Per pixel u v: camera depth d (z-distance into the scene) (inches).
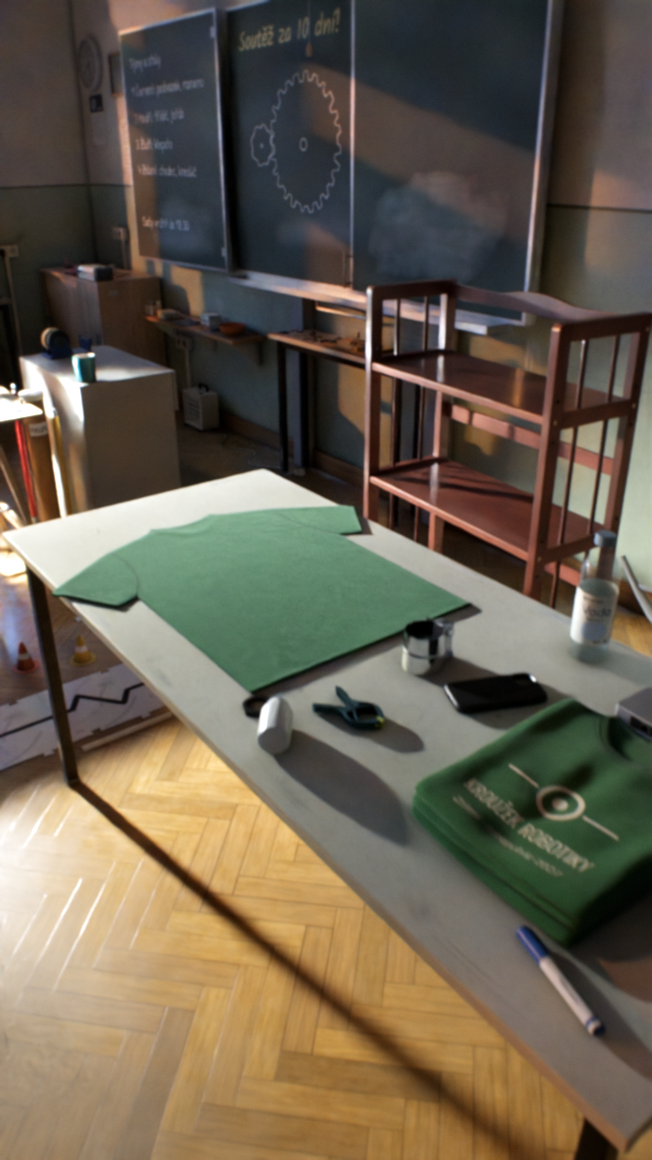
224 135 161.99
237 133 160.68
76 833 82.01
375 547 73.24
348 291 147.57
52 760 91.99
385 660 56.98
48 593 127.18
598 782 42.65
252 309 180.63
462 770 43.26
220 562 70.29
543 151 107.65
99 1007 64.91
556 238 115.01
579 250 112.65
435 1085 59.23
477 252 120.34
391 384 151.22
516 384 77.74
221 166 164.26
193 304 200.43
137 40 174.35
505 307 82.34
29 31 205.86
